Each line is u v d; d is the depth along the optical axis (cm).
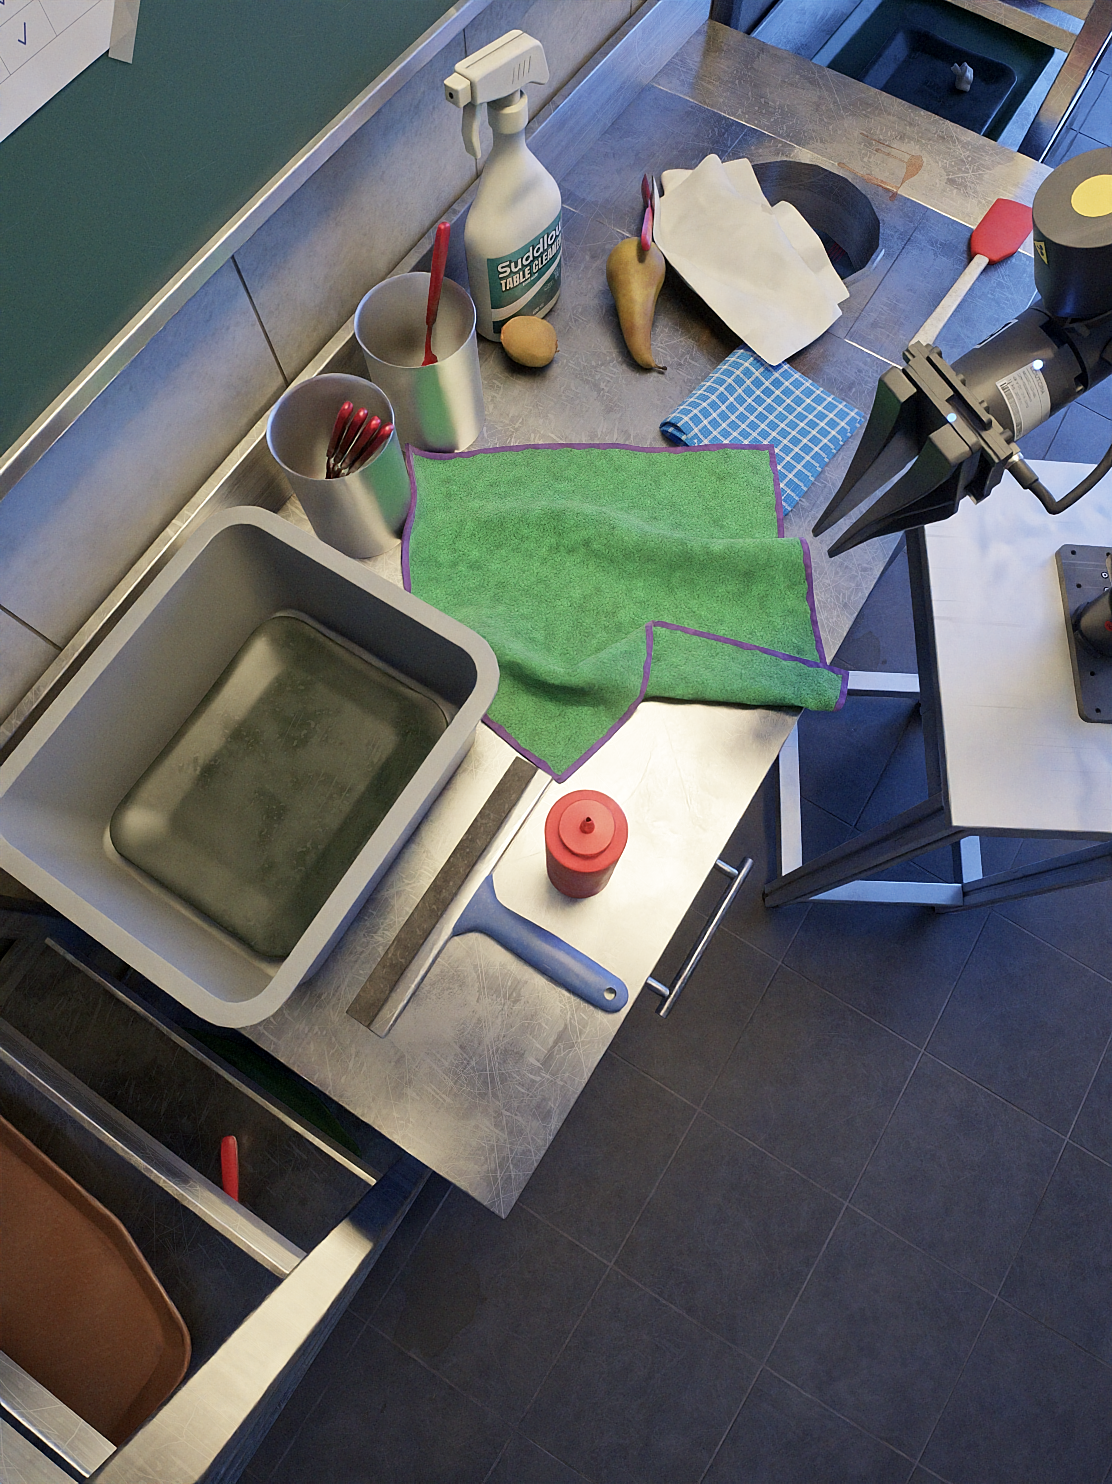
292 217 62.8
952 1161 143.1
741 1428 131.3
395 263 77.1
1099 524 90.1
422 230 77.9
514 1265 138.5
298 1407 132.0
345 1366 133.9
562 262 88.4
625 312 82.3
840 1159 143.3
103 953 97.7
